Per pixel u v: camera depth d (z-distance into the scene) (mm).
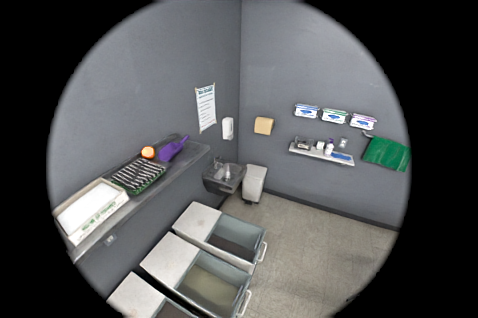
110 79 650
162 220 1265
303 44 1393
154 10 692
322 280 1541
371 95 1346
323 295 1413
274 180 2446
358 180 1848
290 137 1976
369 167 1706
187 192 1494
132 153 874
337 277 1546
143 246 1128
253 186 2250
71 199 574
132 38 666
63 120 520
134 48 697
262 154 2292
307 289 1483
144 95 839
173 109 1067
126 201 641
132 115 810
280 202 2480
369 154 1544
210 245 1198
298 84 1618
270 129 1884
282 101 1789
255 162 2424
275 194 2583
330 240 1925
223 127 1767
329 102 1572
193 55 1078
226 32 1340
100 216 540
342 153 1774
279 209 2368
